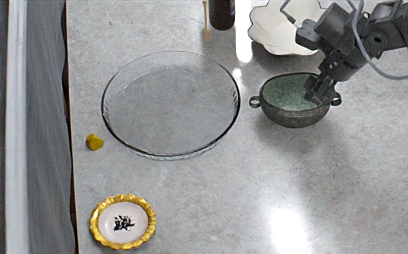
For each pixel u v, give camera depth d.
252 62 1.936
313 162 1.739
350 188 1.694
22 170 0.949
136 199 1.642
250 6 2.066
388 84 1.895
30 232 1.089
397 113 1.836
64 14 2.690
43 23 1.594
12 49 1.085
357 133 1.795
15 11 1.143
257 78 1.901
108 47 1.959
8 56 1.076
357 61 1.594
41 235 1.202
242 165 1.730
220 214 1.643
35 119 1.328
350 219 1.641
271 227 1.625
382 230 1.623
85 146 1.752
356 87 1.888
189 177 1.705
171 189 1.682
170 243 1.592
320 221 1.637
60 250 1.337
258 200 1.669
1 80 1.054
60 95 1.784
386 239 1.609
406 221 1.639
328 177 1.713
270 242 1.600
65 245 1.484
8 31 1.110
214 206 1.656
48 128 1.487
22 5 1.145
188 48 1.962
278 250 1.588
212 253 1.579
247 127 1.801
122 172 1.708
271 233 1.615
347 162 1.741
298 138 1.783
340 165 1.735
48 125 1.491
